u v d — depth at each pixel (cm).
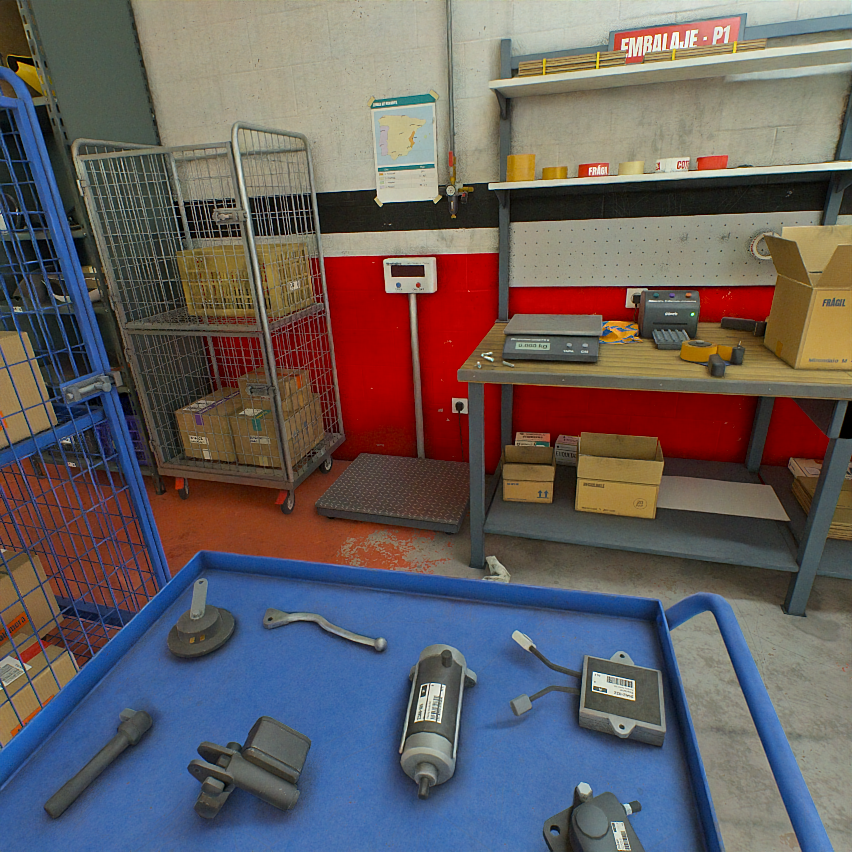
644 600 79.0
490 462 293.2
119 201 253.9
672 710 66.3
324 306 279.0
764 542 196.3
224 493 291.3
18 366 121.9
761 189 210.5
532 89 203.6
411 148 241.5
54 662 139.3
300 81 244.3
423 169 243.5
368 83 236.4
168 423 294.3
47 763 63.9
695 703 159.3
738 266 221.1
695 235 221.2
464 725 65.8
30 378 124.7
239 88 253.4
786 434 243.4
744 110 202.4
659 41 198.0
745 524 207.2
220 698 71.2
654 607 79.1
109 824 57.1
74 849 55.0
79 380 130.4
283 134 229.1
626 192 224.2
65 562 240.0
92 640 195.0
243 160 266.6
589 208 230.5
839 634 180.6
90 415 134.6
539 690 69.9
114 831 56.4
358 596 88.3
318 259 275.7
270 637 80.8
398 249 261.6
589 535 205.6
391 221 257.3
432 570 222.3
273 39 240.6
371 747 63.7
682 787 57.7
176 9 247.6
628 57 202.5
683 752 61.2
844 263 151.9
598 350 201.9
